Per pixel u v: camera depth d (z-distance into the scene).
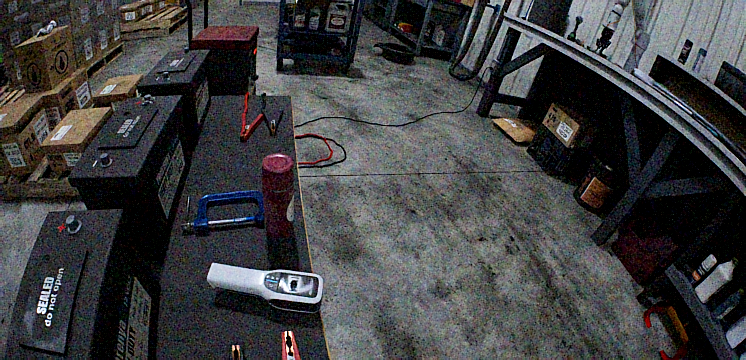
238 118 0.992
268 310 0.508
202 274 0.523
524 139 2.421
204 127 0.907
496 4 3.209
